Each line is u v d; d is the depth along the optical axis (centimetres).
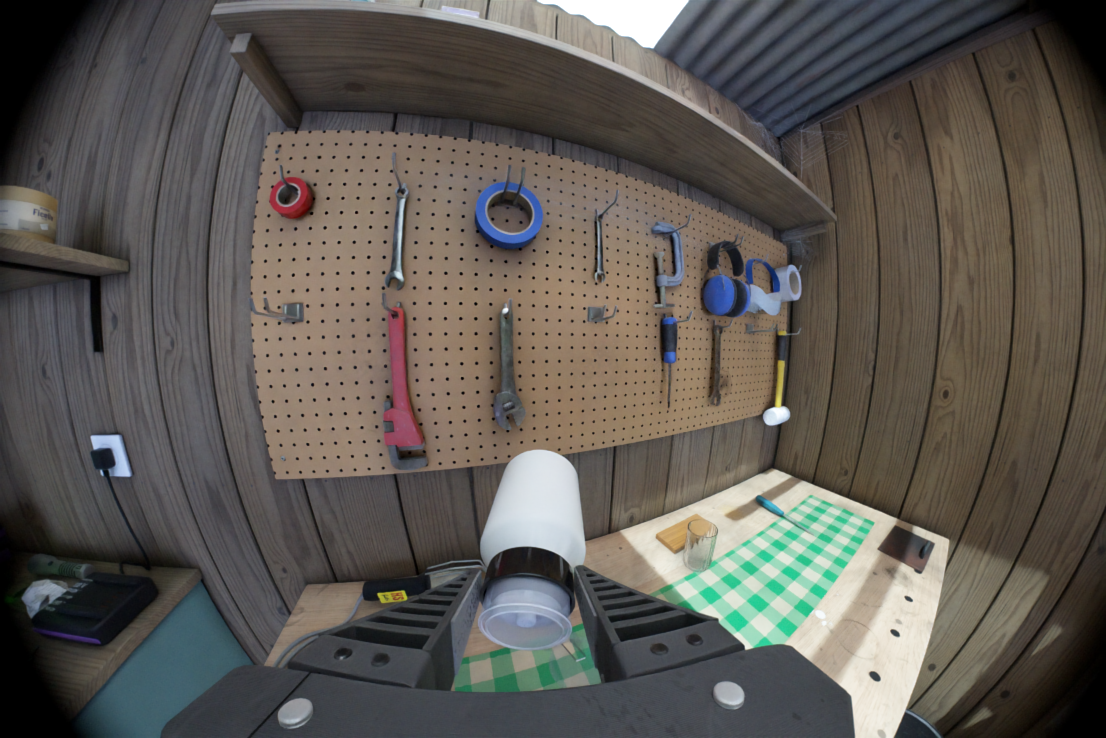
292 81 21.5
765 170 47.2
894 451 52.6
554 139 45.3
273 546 34.0
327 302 33.4
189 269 24.4
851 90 45.7
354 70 23.5
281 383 31.8
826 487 71.3
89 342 16.3
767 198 58.3
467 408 43.9
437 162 36.3
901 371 51.4
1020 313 24.5
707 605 38.8
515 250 43.5
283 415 32.3
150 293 21.6
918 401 47.2
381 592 35.5
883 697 15.5
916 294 46.2
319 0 13.5
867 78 40.0
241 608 30.6
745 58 47.7
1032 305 22.1
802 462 80.4
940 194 35.6
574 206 46.3
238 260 28.1
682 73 54.5
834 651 24.4
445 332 41.1
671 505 70.0
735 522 61.9
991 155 22.6
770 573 43.3
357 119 31.6
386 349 37.9
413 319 38.9
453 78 28.9
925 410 45.5
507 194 39.2
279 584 34.4
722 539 56.2
